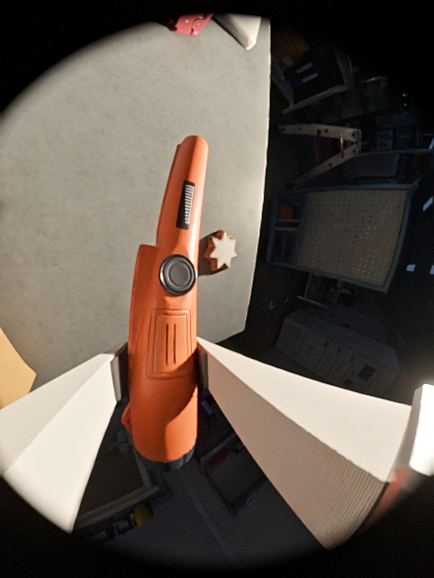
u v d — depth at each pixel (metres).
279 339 2.487
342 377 1.627
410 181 1.791
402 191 0.466
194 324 0.073
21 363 0.081
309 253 1.049
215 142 0.137
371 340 1.662
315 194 0.897
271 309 2.117
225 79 0.103
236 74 0.105
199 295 0.204
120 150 0.090
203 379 0.063
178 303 0.066
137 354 0.059
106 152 0.085
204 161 0.084
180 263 0.070
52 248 0.087
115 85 0.060
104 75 0.050
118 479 0.692
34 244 0.076
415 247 3.487
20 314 0.080
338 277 0.886
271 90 0.816
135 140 0.093
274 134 1.034
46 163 0.061
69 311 0.109
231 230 0.201
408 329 2.658
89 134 0.070
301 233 1.068
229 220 0.192
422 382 1.358
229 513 0.574
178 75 0.079
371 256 0.700
